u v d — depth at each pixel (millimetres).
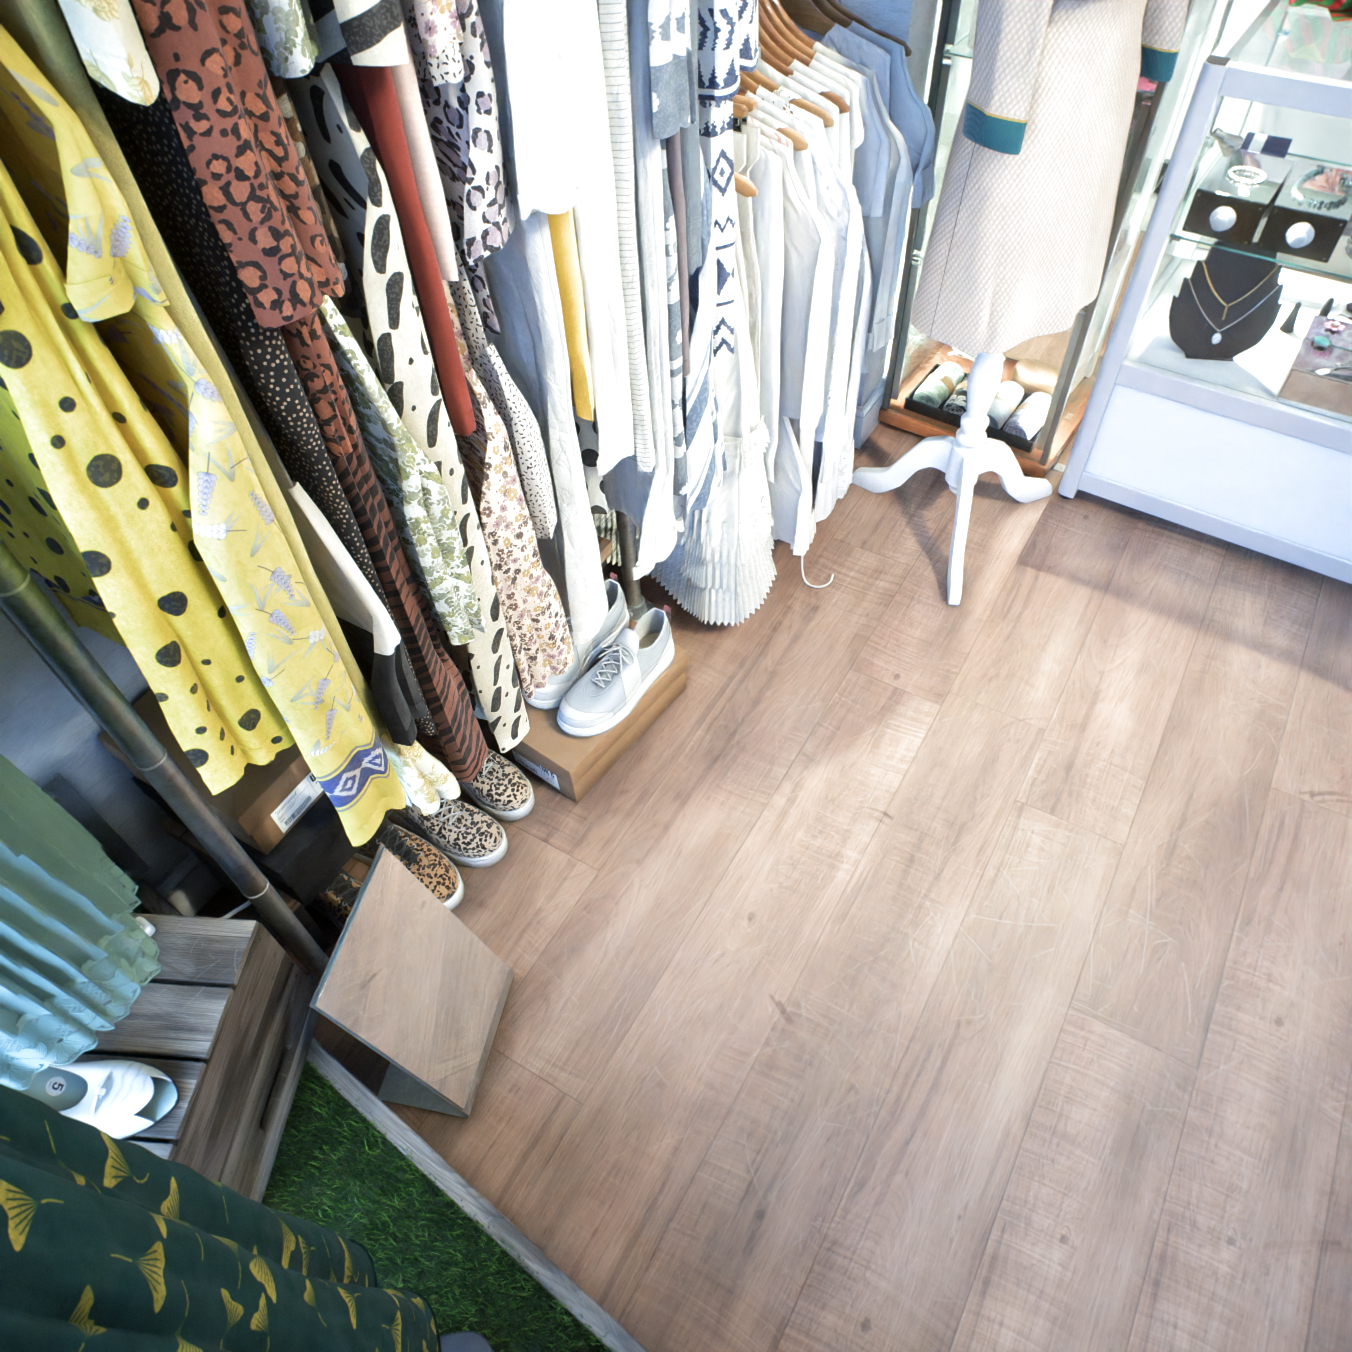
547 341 1018
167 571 711
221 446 670
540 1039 1521
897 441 2407
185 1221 587
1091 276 1728
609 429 1192
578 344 1055
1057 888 1645
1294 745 1805
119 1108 1043
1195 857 1671
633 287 1109
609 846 1730
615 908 1655
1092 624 2009
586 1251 1337
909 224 2059
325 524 851
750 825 1745
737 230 1472
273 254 649
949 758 1818
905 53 1683
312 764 904
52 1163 476
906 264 2123
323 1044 1530
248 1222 663
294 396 745
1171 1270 1296
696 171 1129
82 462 627
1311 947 1564
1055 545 2158
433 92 817
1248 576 2076
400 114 735
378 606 904
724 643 2017
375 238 767
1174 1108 1422
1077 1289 1287
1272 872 1648
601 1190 1384
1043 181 1497
